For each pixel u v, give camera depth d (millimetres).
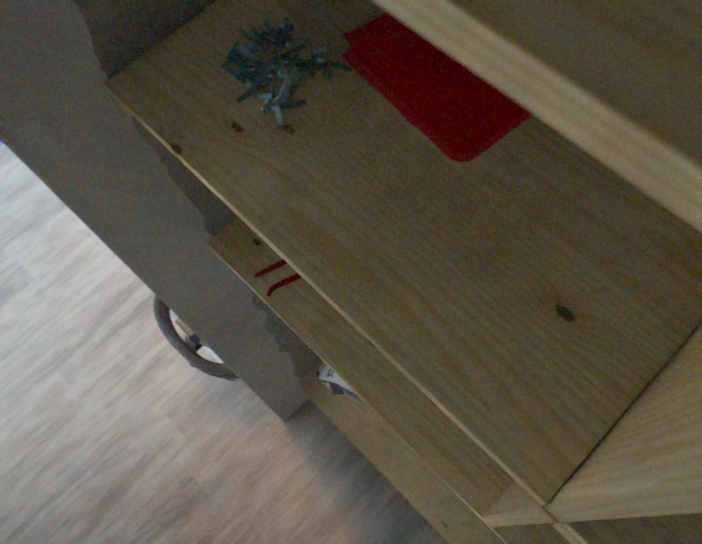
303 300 990
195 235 1008
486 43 155
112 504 2157
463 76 638
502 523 738
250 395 2276
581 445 493
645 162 143
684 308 531
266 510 2115
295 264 573
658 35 146
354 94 645
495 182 592
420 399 915
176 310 1125
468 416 508
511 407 508
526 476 487
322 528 2080
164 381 2319
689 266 546
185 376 2321
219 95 657
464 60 167
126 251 903
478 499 856
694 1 150
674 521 467
